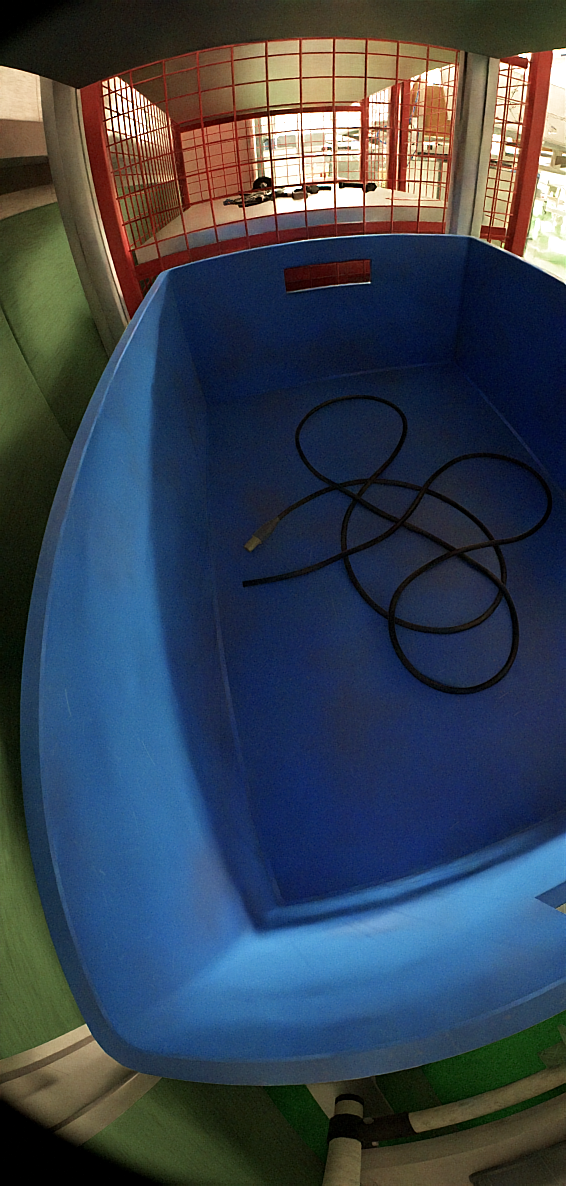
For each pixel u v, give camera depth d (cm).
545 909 9.6
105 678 12.5
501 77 110.9
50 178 32.9
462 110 27.6
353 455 43.5
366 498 39.9
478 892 14.0
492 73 21.1
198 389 44.6
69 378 42.2
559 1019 25.1
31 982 8.2
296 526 37.8
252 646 31.0
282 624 32.2
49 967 10.9
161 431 26.8
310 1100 16.8
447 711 28.6
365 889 20.8
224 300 38.1
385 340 50.3
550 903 10.8
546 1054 14.6
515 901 11.4
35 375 33.1
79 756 9.2
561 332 32.7
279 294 40.0
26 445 31.8
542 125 36.3
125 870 8.6
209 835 16.0
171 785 14.6
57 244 32.6
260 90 47.7
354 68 38.6
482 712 28.6
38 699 8.3
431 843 23.2
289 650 30.9
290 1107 15.3
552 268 185.5
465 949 8.7
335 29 12.8
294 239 50.6
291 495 40.0
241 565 35.2
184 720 18.9
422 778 25.8
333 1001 6.8
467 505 39.8
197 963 8.8
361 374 53.5
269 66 31.7
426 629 31.7
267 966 9.9
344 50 27.8
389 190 80.5
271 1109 13.8
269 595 33.6
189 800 15.7
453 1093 18.1
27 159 14.7
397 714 28.4
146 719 14.8
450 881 17.3
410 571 35.3
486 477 42.2
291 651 30.9
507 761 26.5
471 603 33.7
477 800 24.9
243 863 18.3
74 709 9.9
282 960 10.5
